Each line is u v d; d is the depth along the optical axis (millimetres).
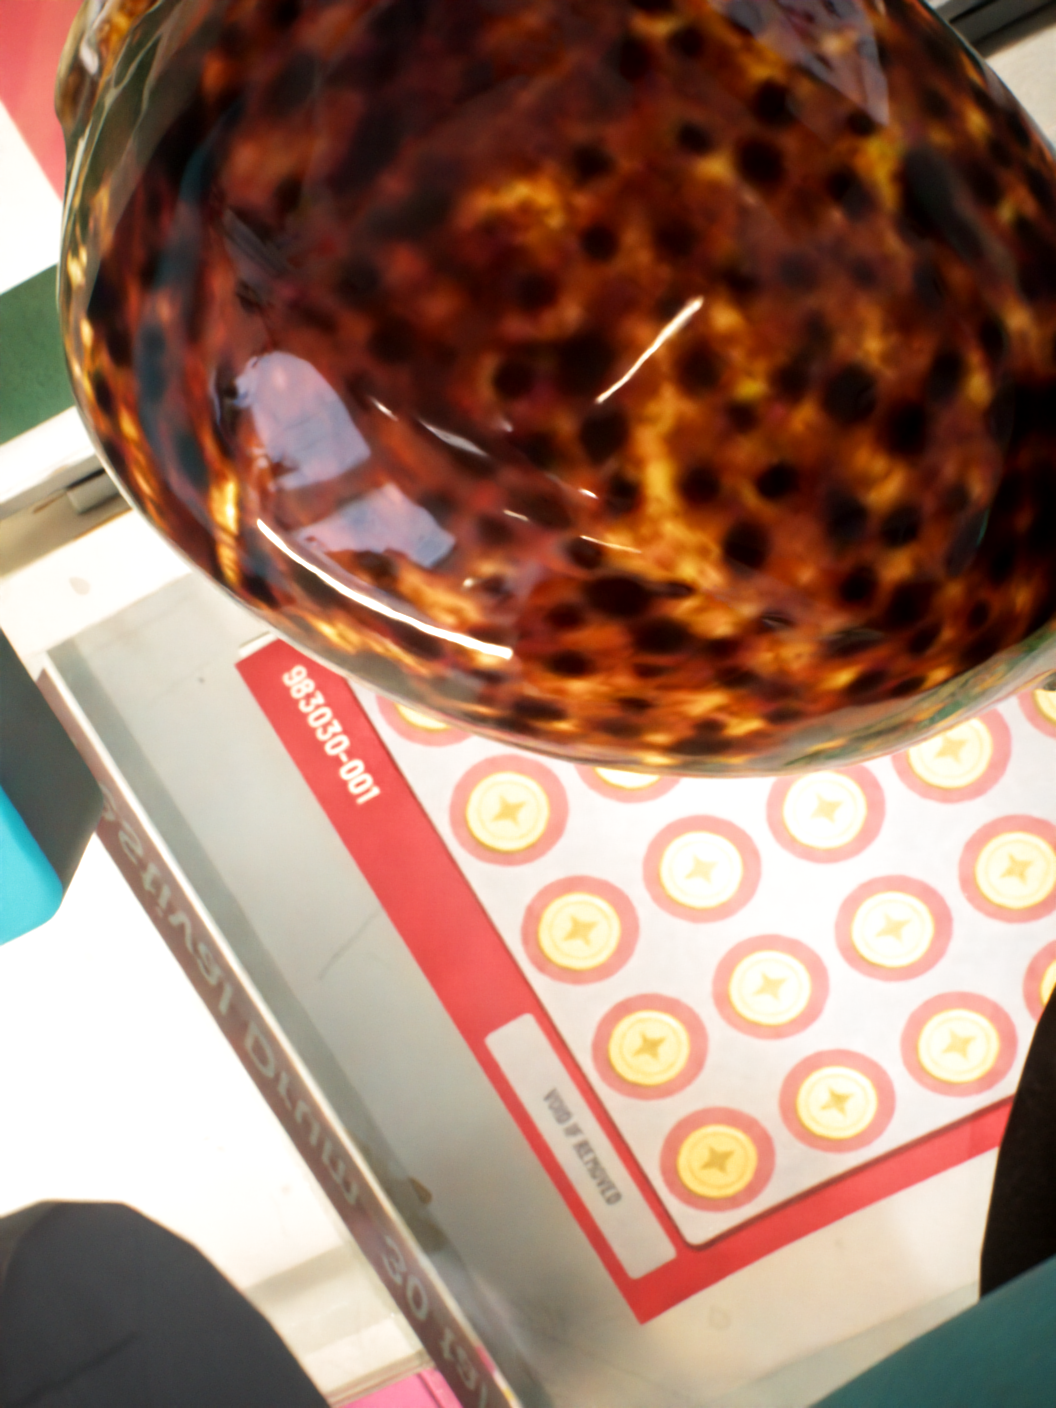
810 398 229
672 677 237
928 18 244
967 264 235
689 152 227
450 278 225
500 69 227
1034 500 242
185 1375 69
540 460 225
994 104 244
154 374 240
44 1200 67
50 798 274
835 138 231
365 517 233
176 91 238
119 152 244
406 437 227
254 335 231
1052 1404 57
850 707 245
